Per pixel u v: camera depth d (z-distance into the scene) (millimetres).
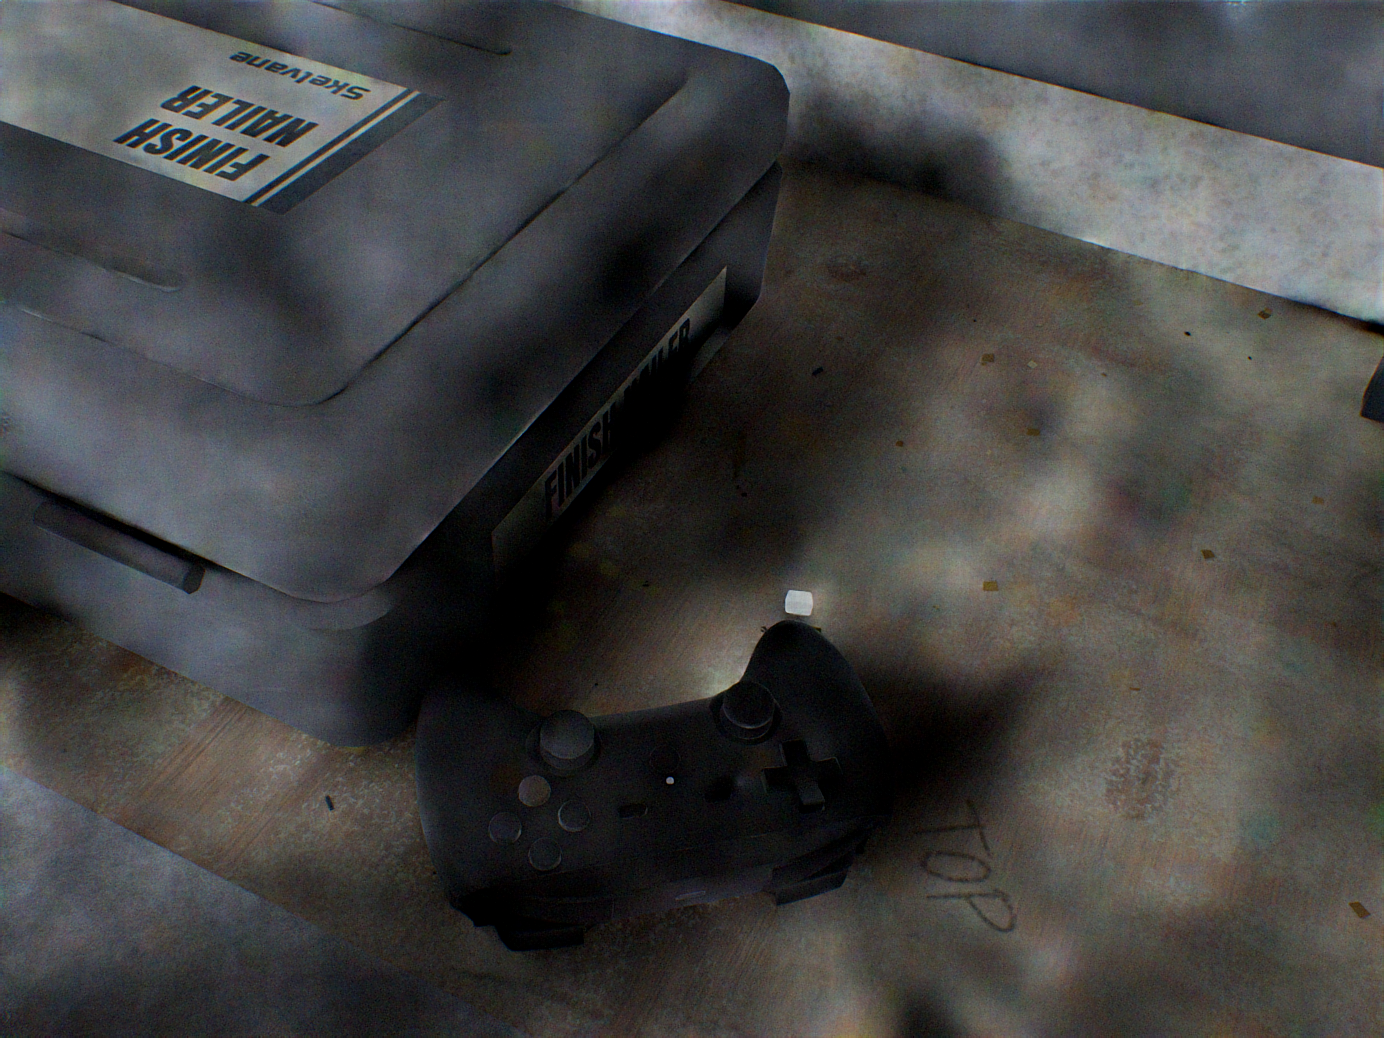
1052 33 659
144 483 396
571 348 470
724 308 612
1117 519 568
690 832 397
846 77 726
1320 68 616
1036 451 596
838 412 609
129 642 476
